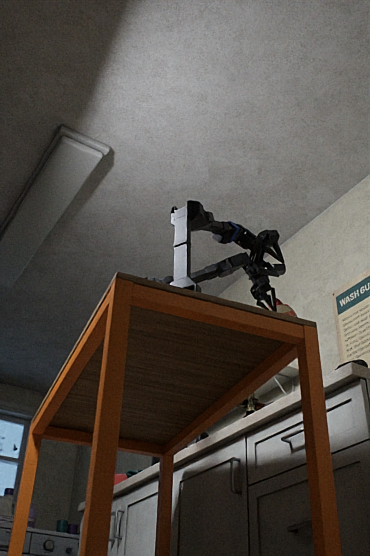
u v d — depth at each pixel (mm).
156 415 1827
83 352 1432
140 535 2218
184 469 2091
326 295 2680
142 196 2853
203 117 2457
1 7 2088
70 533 3743
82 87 2353
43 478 4422
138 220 2997
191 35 2156
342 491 1456
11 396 4589
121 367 1131
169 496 1946
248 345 1454
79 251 3218
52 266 3337
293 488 1605
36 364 4329
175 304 1259
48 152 2598
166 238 3108
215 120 2468
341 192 2794
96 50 2217
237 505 1774
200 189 2803
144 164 2682
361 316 2434
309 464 1210
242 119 2460
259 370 1518
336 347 2514
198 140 2559
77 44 2199
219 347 1466
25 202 2818
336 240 2746
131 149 2611
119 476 2657
